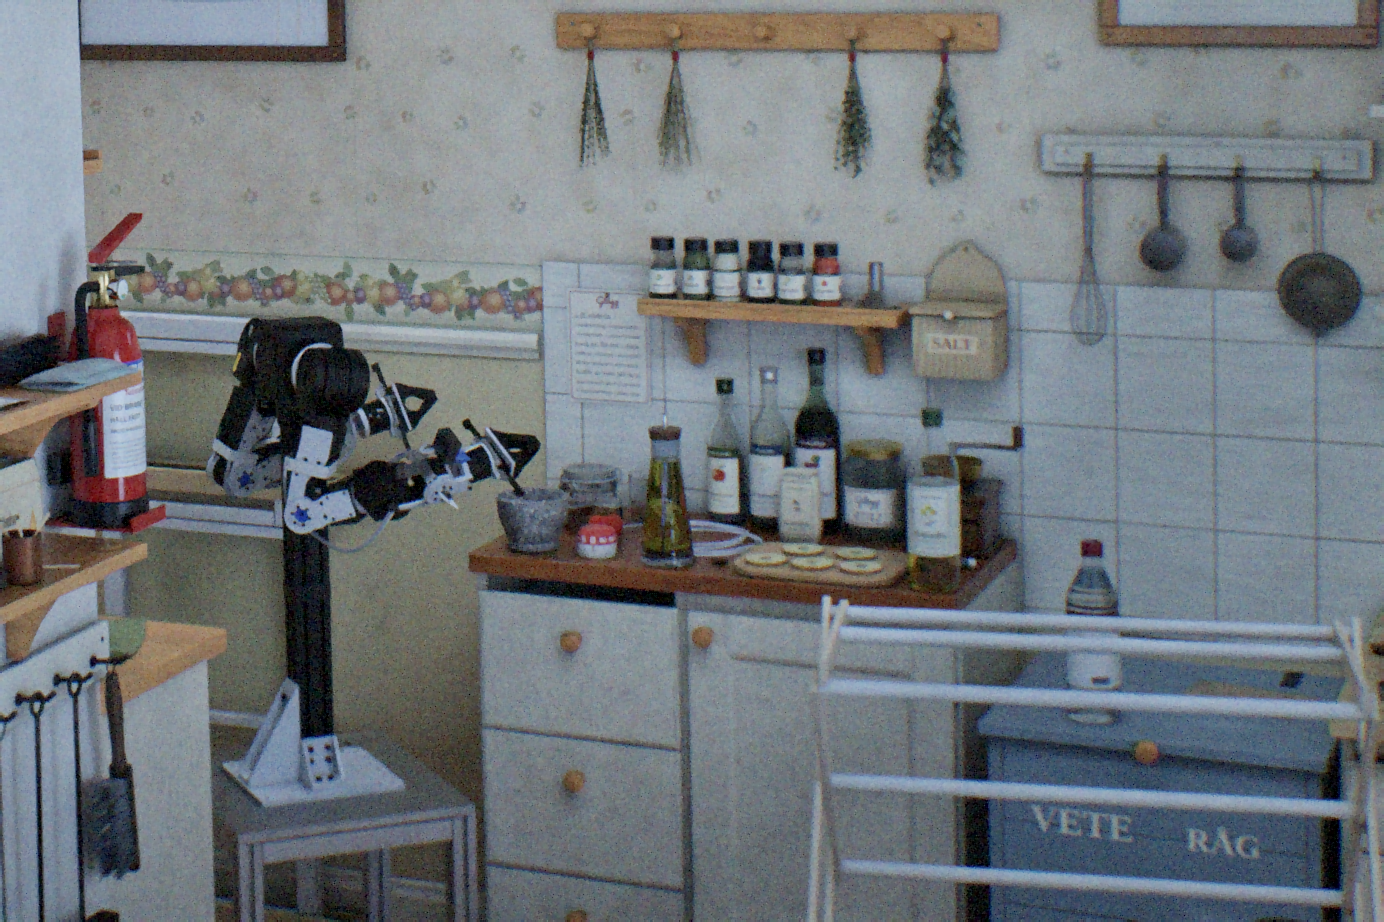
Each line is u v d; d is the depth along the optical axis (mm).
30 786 3922
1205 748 4370
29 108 3913
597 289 5293
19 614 3568
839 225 5092
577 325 5315
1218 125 4792
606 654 4910
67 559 3760
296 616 5022
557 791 4967
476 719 5471
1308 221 4739
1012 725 4501
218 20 5604
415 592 5511
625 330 5274
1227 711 3463
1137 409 4875
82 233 4034
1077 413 4920
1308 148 4709
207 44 5618
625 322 5273
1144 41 4817
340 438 4880
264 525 5580
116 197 5747
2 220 3855
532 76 5332
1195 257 4823
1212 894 3812
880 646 4695
